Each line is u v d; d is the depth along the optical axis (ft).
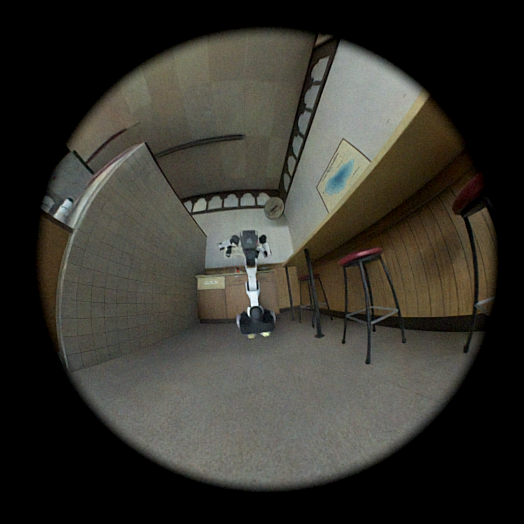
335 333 2.692
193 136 4.443
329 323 3.654
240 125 4.594
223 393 0.993
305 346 2.421
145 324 2.063
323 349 2.051
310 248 3.645
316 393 0.874
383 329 1.772
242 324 3.648
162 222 3.417
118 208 1.364
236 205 9.977
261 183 10.177
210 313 5.579
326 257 4.609
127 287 1.731
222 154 6.547
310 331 3.371
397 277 1.690
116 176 0.998
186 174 7.273
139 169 1.688
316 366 1.512
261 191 10.812
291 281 8.322
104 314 0.856
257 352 2.448
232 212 9.688
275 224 9.725
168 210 3.728
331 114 2.014
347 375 1.011
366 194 1.288
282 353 2.274
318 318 2.956
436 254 0.742
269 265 8.521
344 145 2.318
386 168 0.751
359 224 2.243
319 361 1.642
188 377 1.201
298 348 2.392
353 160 2.275
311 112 2.803
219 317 5.579
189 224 5.767
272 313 5.198
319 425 0.372
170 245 4.022
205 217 9.275
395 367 0.624
